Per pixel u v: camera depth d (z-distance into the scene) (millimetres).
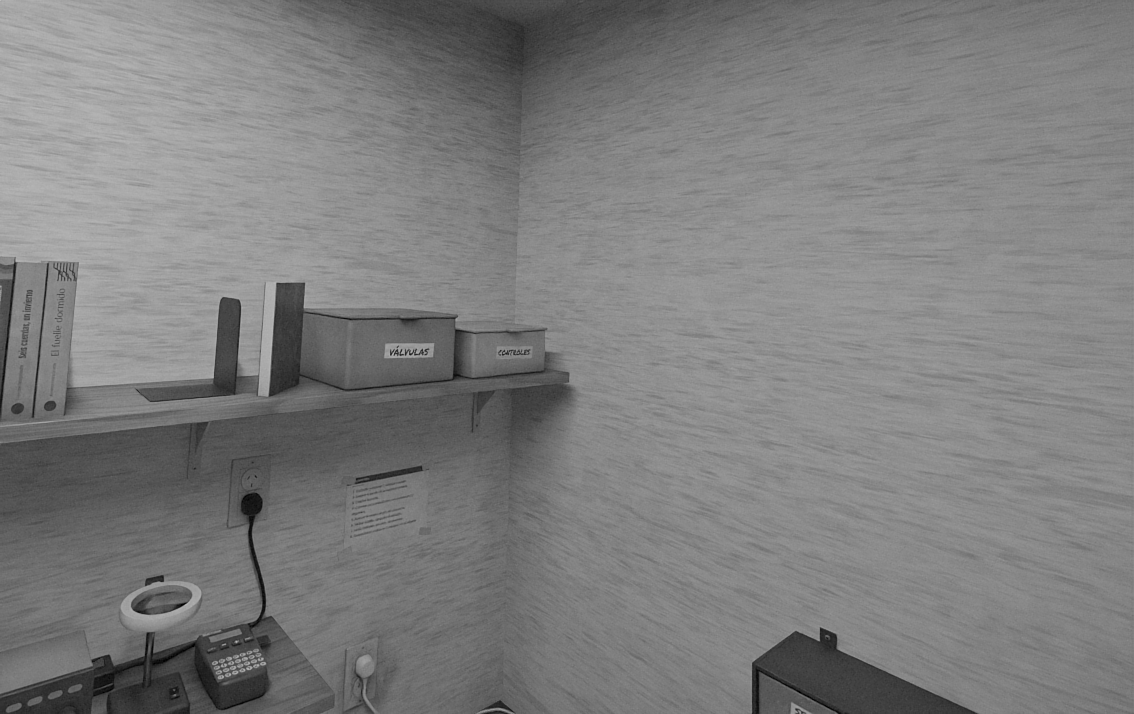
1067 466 781
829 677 889
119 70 1051
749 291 1121
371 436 1323
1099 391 764
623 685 1254
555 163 1532
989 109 873
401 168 1401
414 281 1410
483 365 1245
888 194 961
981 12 889
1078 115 801
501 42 1614
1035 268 820
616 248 1363
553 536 1433
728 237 1161
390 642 1329
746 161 1146
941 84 920
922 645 880
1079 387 778
